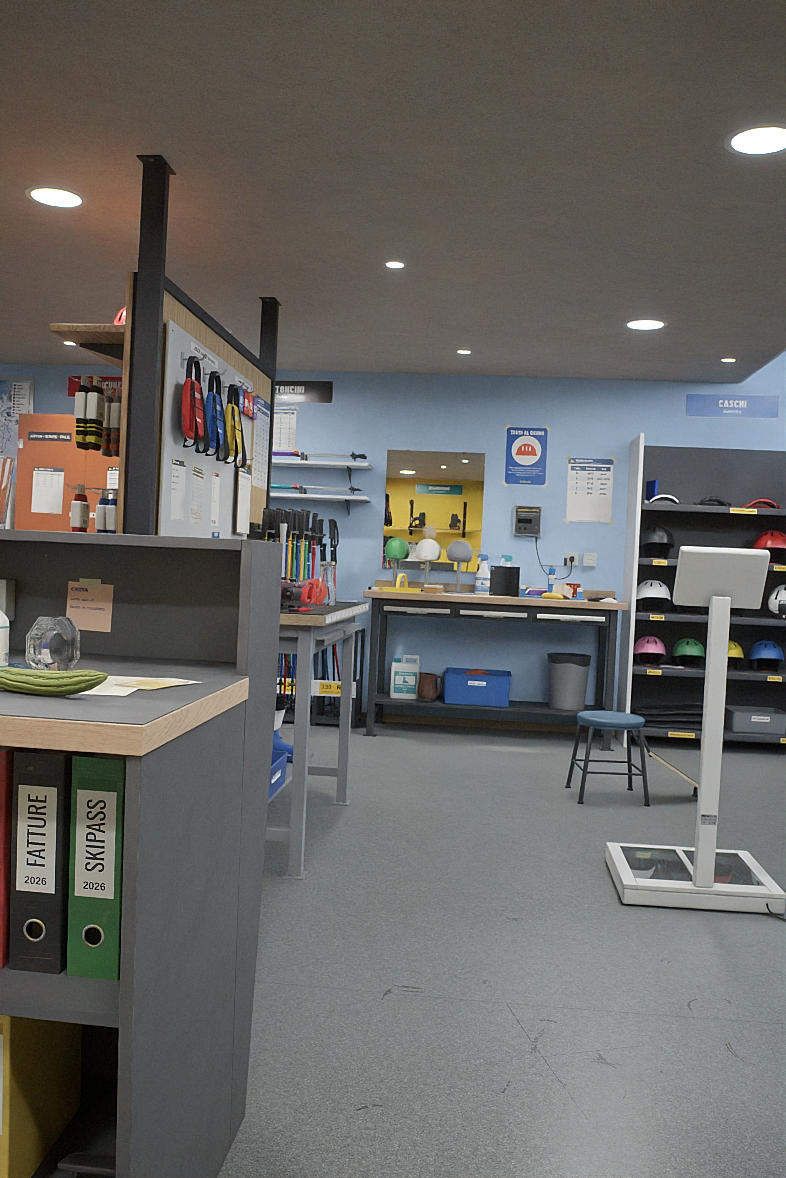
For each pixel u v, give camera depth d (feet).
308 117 9.008
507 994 7.915
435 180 10.389
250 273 14.166
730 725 19.815
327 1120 5.981
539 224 11.582
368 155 9.816
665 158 9.522
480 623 21.118
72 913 4.428
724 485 20.527
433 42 7.580
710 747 10.057
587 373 20.260
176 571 6.236
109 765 4.393
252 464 14.698
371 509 21.281
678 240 11.877
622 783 16.133
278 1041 6.956
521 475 20.953
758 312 14.908
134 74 8.290
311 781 15.270
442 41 7.559
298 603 12.599
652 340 17.093
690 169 9.750
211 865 4.972
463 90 8.349
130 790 3.878
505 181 10.323
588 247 12.323
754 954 8.958
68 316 17.244
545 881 10.869
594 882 10.903
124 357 10.298
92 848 4.410
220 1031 5.293
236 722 5.350
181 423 11.020
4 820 4.452
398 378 21.155
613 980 8.271
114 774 4.392
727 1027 7.460
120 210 11.711
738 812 14.445
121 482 10.334
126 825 3.883
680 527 20.635
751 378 20.450
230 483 13.210
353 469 21.297
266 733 6.110
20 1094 4.611
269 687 6.134
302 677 10.544
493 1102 6.273
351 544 21.341
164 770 4.162
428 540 20.543
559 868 11.368
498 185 10.443
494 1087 6.461
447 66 7.948
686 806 14.698
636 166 9.754
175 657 6.250
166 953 4.293
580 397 20.798
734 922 9.787
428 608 19.269
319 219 11.765
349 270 13.812
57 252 13.487
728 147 9.150
